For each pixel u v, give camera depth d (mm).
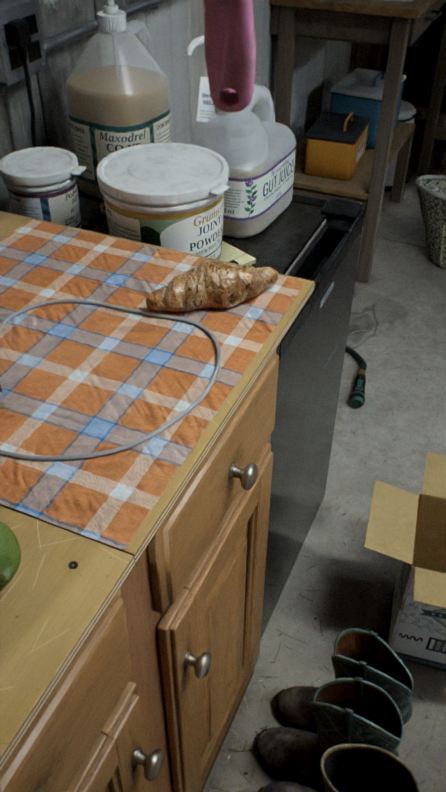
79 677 551
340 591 1589
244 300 859
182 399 718
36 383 736
